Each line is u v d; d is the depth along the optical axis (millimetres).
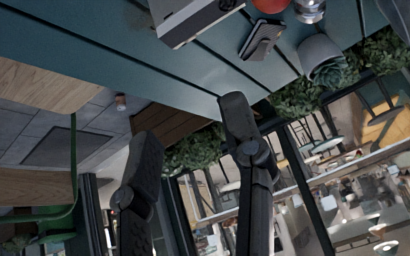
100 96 1576
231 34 392
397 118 2500
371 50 1095
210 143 1539
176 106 556
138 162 108
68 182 816
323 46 427
